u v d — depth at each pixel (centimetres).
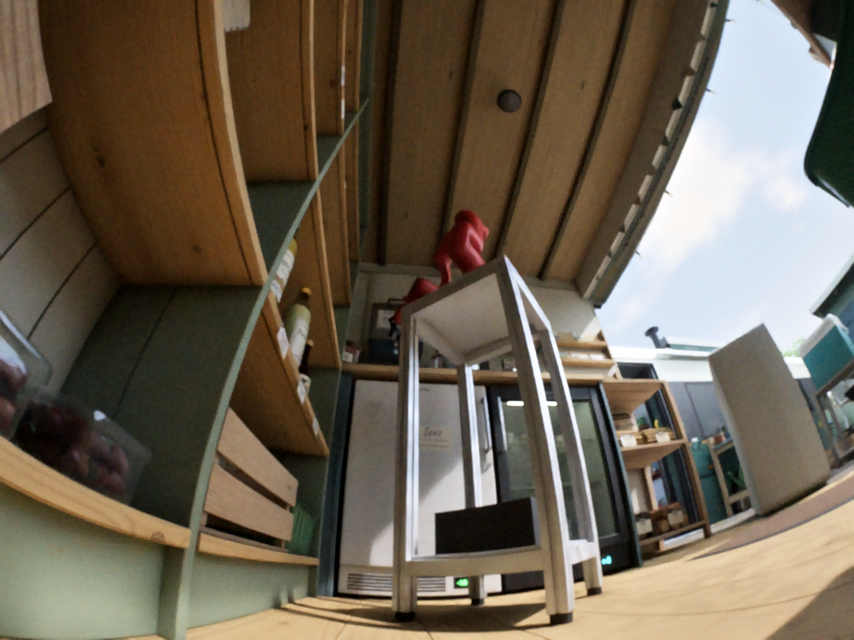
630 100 160.8
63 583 9.6
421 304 103.2
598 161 199.2
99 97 20.8
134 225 36.2
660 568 69.3
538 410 61.8
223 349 39.7
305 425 86.9
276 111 55.9
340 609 62.3
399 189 224.2
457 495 110.8
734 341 118.2
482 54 151.7
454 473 116.0
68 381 32.2
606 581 77.4
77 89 18.6
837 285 257.3
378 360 191.3
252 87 50.9
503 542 56.9
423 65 158.5
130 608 15.5
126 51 17.8
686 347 345.6
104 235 36.5
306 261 88.5
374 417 127.3
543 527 49.0
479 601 73.7
